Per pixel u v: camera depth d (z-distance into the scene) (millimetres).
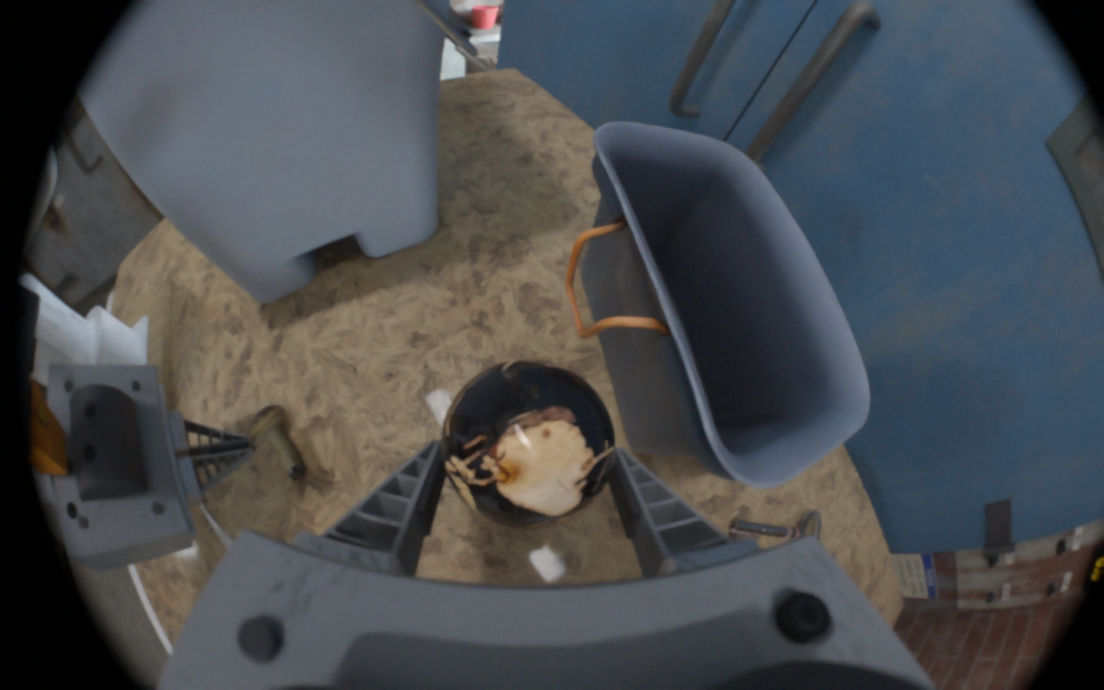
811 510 241
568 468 76
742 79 313
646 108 475
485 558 183
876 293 306
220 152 78
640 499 84
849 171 269
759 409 209
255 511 140
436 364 227
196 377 154
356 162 152
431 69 127
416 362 223
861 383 141
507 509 73
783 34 225
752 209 194
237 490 140
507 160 328
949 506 240
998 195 111
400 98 130
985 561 165
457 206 287
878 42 140
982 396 189
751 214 195
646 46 391
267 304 202
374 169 165
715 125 393
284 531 145
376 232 218
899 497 335
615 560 201
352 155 146
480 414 77
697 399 108
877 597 219
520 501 73
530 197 311
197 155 66
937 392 255
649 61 408
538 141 354
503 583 178
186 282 173
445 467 82
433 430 209
